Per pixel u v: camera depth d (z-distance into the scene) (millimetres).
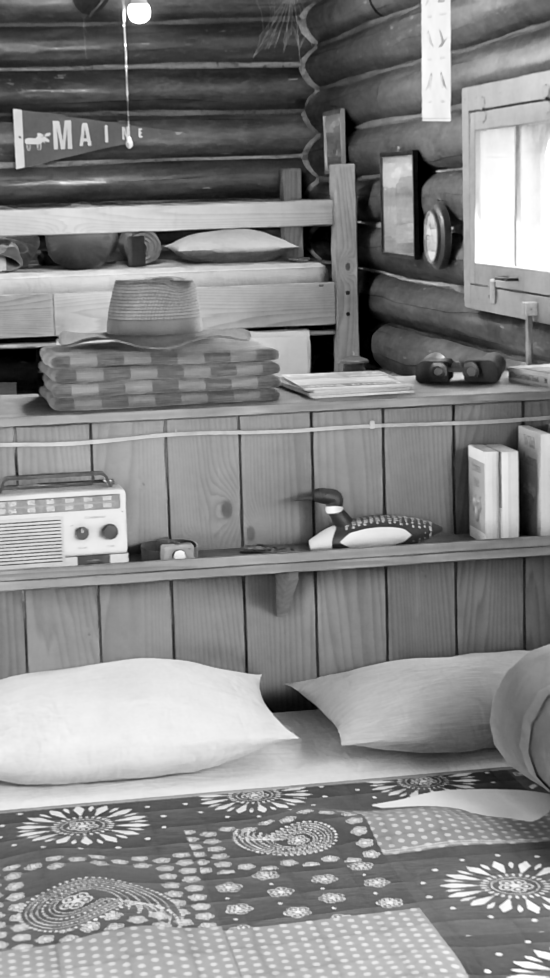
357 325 6083
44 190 6847
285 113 6999
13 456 3357
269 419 3432
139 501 3412
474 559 3369
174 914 2456
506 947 2319
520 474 3512
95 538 3291
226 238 6293
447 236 5065
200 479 3427
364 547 3333
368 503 3492
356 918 2426
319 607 3507
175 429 3400
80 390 3375
